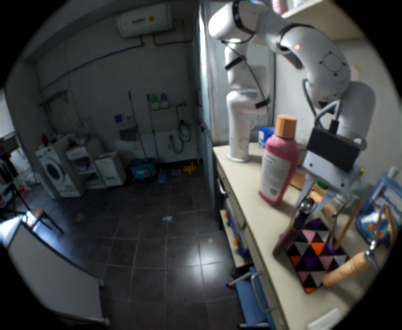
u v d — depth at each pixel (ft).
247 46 1.125
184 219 4.303
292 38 0.416
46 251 1.128
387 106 0.384
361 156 0.808
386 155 0.490
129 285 2.336
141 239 3.646
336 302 0.291
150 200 5.205
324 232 0.785
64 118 4.952
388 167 0.472
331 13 0.293
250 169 1.790
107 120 5.593
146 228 4.023
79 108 4.935
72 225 3.862
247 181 1.580
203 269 2.798
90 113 5.216
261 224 1.044
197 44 2.391
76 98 4.631
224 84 2.111
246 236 1.263
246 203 1.285
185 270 2.800
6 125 3.441
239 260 2.097
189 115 6.089
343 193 0.437
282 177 0.987
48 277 0.848
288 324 0.326
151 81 5.036
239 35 0.952
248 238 1.204
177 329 1.474
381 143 0.537
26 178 6.163
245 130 1.754
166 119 6.053
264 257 0.784
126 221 4.272
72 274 1.439
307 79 0.511
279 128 0.878
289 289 0.526
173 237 3.717
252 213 1.166
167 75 5.000
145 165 6.099
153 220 4.318
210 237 3.632
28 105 3.037
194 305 1.993
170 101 5.636
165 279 2.580
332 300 0.320
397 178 0.366
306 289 0.473
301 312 0.358
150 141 6.518
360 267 0.240
